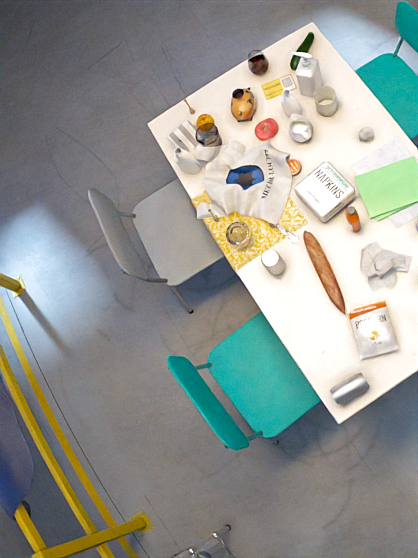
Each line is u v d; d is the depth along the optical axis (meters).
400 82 2.686
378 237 2.208
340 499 2.677
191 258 2.491
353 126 2.315
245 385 2.365
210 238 2.512
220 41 3.267
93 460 2.704
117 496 2.662
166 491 2.675
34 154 3.113
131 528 2.447
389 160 2.279
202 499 2.670
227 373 2.376
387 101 2.662
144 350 2.844
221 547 2.612
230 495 2.677
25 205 3.036
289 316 2.139
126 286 2.922
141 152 3.100
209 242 2.507
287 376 2.374
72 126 3.151
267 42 3.259
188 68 3.225
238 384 2.365
